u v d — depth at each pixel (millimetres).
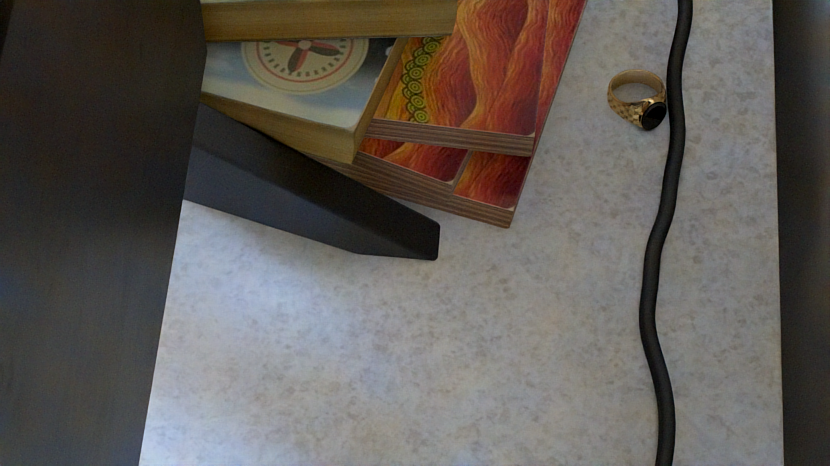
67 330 334
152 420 540
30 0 282
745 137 592
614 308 560
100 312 366
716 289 564
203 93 534
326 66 535
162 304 452
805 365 618
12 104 276
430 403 544
